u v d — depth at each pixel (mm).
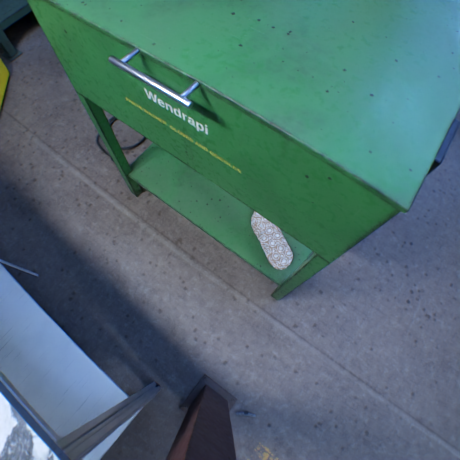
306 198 506
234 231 1124
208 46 459
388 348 1162
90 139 1471
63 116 1520
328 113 418
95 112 857
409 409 1082
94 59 582
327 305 1219
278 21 486
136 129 736
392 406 1086
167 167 1212
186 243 1296
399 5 517
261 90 429
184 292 1224
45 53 1685
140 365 1120
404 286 1252
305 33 477
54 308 1183
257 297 1224
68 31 555
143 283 1231
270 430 1052
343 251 565
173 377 1109
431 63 465
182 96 421
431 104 432
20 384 877
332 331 1182
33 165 1413
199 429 544
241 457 1019
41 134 1478
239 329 1178
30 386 877
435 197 1409
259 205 641
